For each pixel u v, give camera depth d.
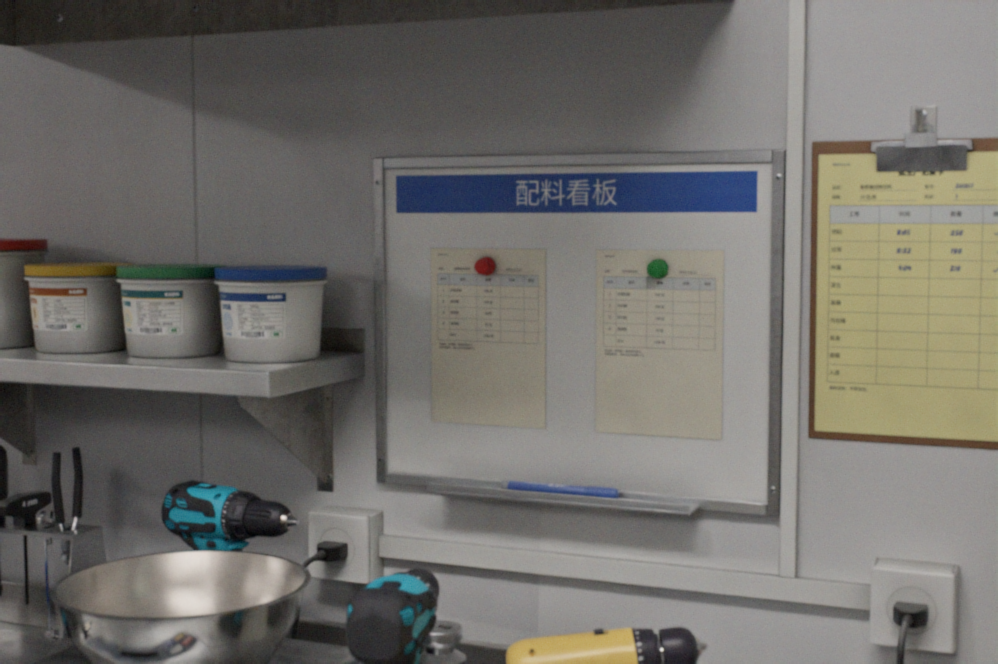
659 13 1.512
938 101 1.405
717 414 1.514
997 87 1.382
